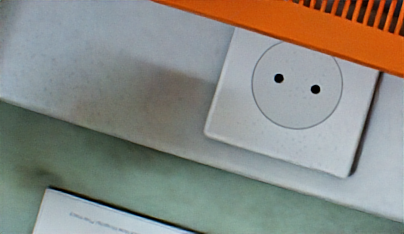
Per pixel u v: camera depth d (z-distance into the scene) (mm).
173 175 679
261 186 683
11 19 633
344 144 633
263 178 638
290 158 630
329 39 603
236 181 682
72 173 674
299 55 636
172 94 637
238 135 629
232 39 635
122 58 637
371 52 605
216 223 679
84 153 676
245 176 663
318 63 637
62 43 634
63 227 662
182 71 639
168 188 678
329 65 637
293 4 602
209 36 642
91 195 674
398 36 605
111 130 633
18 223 668
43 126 676
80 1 638
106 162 677
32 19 634
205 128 628
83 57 635
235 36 635
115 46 637
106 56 636
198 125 636
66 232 662
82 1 638
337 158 632
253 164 636
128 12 640
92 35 636
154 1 605
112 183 676
